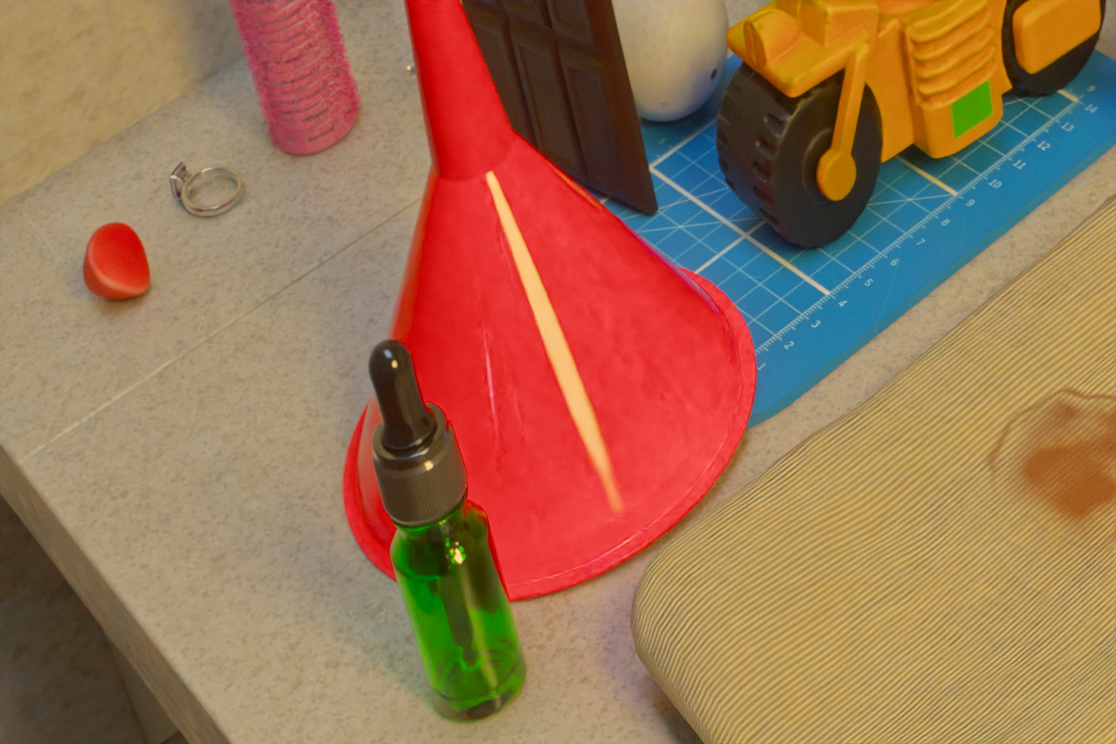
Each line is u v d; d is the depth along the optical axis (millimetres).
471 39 622
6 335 763
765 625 588
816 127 698
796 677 581
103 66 820
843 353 687
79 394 737
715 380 670
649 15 744
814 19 694
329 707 631
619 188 741
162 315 757
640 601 599
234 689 641
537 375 639
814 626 590
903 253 711
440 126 626
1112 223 664
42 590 874
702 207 742
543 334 639
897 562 602
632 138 728
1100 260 655
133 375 739
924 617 592
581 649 630
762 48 690
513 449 641
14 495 747
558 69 733
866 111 707
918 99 713
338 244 767
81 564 700
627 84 720
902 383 634
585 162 747
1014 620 587
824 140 701
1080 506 587
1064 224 714
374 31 847
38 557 868
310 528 679
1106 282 650
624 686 619
